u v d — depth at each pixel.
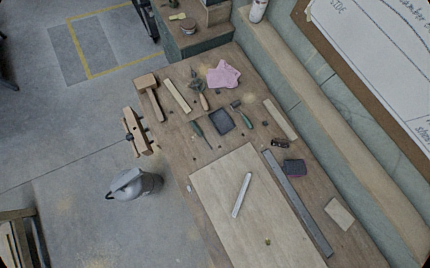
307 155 0.984
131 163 1.663
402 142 0.573
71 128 1.723
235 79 1.057
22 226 1.329
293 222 0.859
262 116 1.038
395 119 0.562
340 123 0.724
